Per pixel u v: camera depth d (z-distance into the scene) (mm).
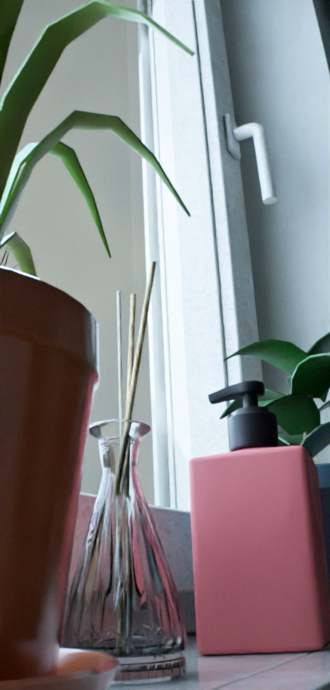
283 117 975
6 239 281
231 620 385
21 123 243
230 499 409
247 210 961
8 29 214
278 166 955
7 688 143
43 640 178
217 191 858
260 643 375
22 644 169
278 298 895
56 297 195
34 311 186
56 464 189
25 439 179
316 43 982
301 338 861
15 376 179
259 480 407
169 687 265
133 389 342
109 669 175
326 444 574
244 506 405
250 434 441
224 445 746
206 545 405
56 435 189
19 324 181
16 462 175
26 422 180
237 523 403
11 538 171
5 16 209
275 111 986
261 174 863
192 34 960
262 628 378
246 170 982
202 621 391
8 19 210
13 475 174
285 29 1022
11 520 172
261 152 872
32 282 188
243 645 378
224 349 787
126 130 290
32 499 178
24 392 180
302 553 385
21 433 178
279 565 387
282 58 1008
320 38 981
